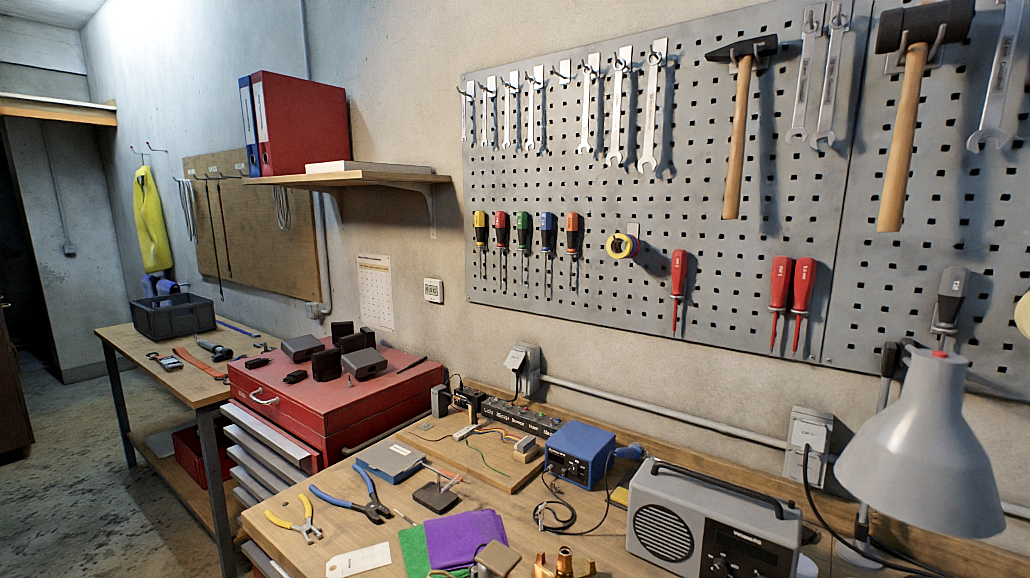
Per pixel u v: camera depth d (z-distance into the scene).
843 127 0.755
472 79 1.217
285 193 1.854
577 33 1.027
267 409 1.351
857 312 0.785
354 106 1.571
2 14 3.209
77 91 3.591
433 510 0.919
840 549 0.810
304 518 0.903
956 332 0.712
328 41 1.600
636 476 0.796
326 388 1.292
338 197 1.707
